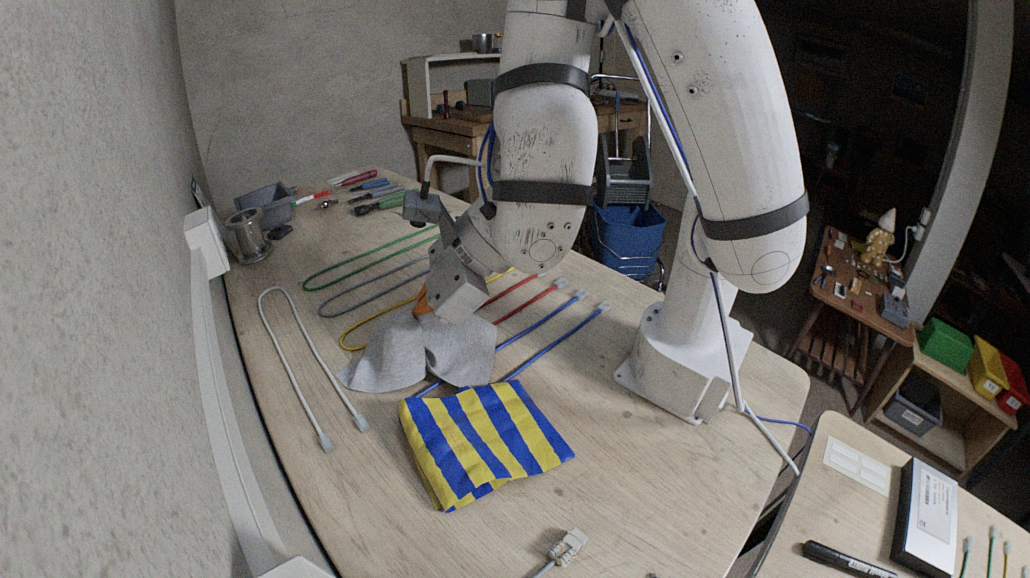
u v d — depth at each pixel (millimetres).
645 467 360
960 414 822
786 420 384
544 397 448
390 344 448
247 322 558
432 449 344
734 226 217
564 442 389
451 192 2300
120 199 166
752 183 197
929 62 2417
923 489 225
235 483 165
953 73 2166
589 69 2641
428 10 1628
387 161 1909
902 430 913
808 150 4602
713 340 391
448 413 394
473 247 374
